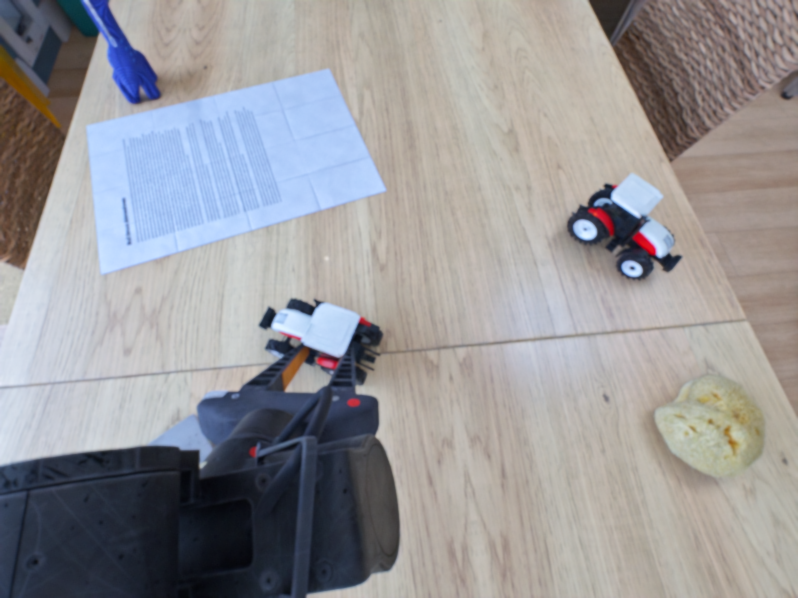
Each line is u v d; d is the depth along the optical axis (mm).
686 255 536
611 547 395
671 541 398
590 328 490
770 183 1544
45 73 1695
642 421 445
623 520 405
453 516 403
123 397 446
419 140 614
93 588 101
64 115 1626
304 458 132
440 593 377
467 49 705
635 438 438
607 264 528
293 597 123
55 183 567
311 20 731
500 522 402
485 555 390
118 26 576
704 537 400
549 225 553
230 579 140
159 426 434
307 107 637
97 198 557
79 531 103
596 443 435
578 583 382
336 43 705
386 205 562
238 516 154
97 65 671
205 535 155
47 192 874
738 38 715
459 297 505
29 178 836
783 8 649
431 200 567
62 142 929
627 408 451
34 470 107
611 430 441
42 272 509
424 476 418
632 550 394
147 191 563
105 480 111
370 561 141
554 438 436
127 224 540
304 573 125
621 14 1974
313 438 137
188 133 610
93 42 1816
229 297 499
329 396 171
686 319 498
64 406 441
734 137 1642
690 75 804
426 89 661
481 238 542
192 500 150
